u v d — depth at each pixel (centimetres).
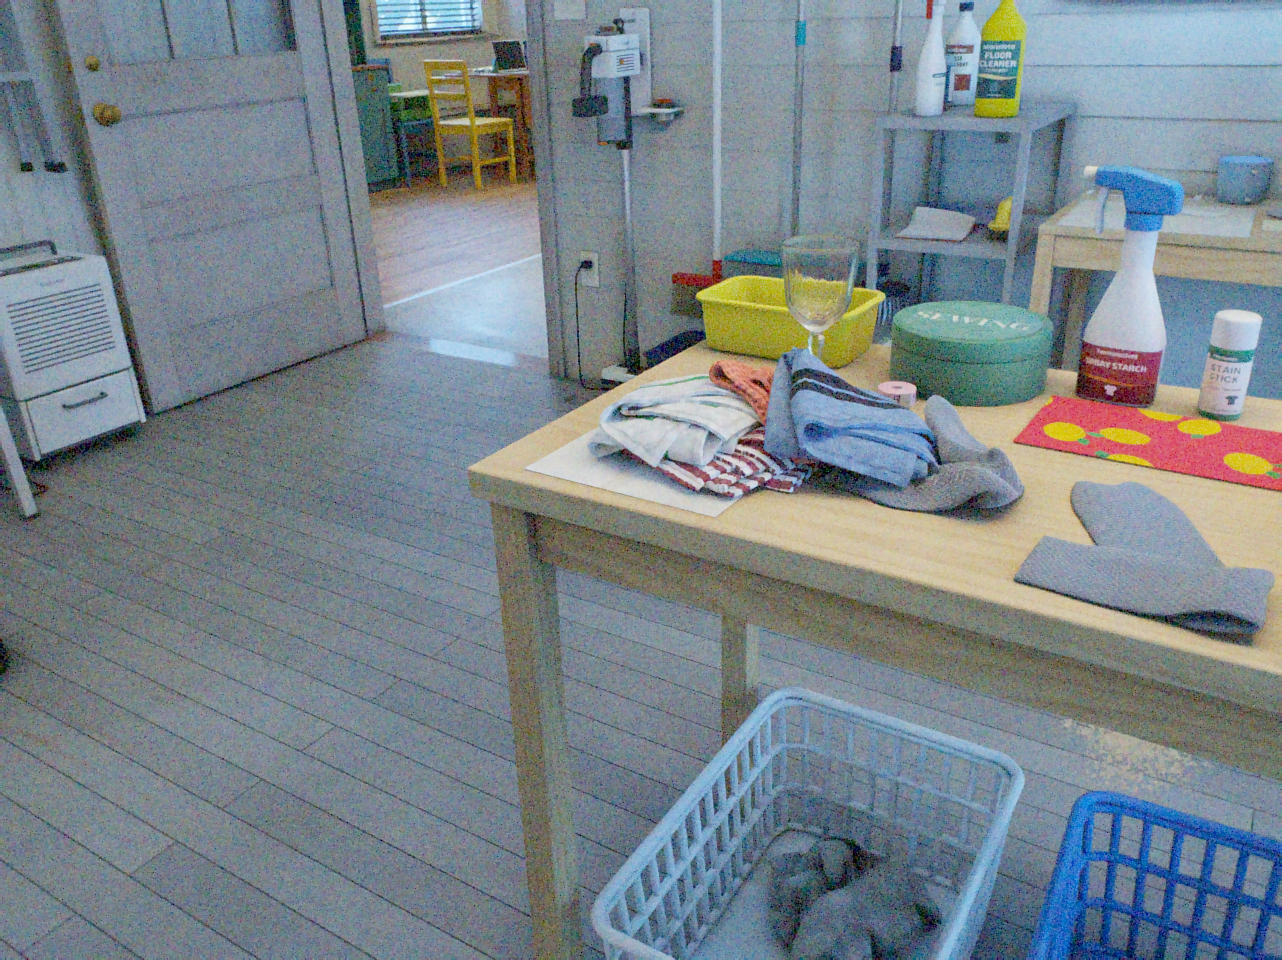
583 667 209.1
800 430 91.5
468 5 878.3
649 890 156.1
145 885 160.1
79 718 199.0
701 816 169.9
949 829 165.5
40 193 320.2
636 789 176.2
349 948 148.1
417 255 565.3
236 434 331.7
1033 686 80.0
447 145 819.9
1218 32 234.1
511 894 156.2
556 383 366.8
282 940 149.8
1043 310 227.4
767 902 152.7
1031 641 75.8
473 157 752.2
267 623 228.0
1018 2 253.2
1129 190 104.0
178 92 333.5
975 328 113.8
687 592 95.4
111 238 325.4
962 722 189.7
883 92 278.0
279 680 208.3
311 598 237.2
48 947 150.0
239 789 179.3
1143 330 107.0
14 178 313.0
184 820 172.8
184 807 175.7
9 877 162.5
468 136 837.7
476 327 434.2
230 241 361.2
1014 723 188.9
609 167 331.8
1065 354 273.9
